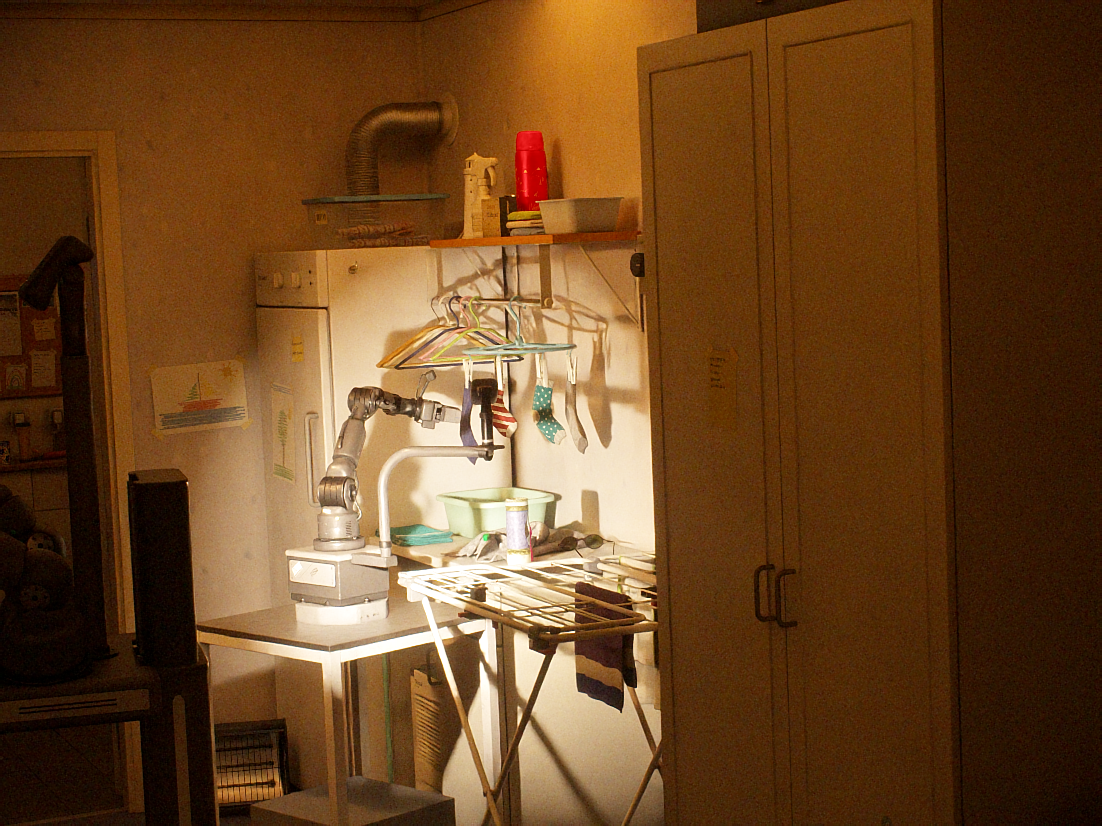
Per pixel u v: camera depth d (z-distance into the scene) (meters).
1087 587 3.474
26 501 8.947
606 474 5.734
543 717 5.378
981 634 3.384
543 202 5.448
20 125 6.180
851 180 3.513
